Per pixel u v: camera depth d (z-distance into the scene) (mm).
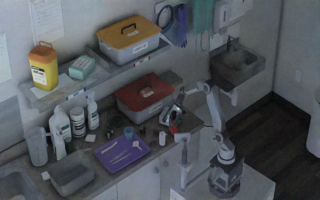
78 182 2902
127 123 3441
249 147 4660
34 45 2956
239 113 4915
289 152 4587
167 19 3683
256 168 4426
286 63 4925
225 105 4685
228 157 3012
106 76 3049
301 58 4736
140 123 3439
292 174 4349
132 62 3164
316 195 4131
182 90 3129
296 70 4833
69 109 3349
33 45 2951
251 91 4924
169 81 3800
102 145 3221
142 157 3157
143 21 3349
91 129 3379
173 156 3406
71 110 3283
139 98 3462
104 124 3436
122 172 3049
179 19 3703
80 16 3116
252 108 5059
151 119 3474
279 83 5097
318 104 4281
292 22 4689
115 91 3536
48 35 2997
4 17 2740
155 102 3433
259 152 4599
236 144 4699
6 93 2943
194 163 3626
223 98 4615
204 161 3386
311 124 4457
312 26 4497
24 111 3089
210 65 4250
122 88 3565
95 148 3233
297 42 4715
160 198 3494
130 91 3533
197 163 3371
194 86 3033
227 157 3012
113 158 3147
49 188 2940
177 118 3213
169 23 3682
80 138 3317
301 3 4521
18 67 2935
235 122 4926
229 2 3989
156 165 3309
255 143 4705
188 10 3807
